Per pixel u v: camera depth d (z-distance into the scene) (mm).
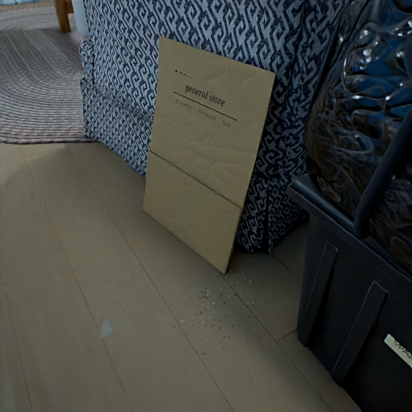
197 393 622
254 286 797
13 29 2408
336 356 604
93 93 1156
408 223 339
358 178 385
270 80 616
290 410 601
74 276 817
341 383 589
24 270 830
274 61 623
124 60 938
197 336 704
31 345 688
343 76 372
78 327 718
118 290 787
